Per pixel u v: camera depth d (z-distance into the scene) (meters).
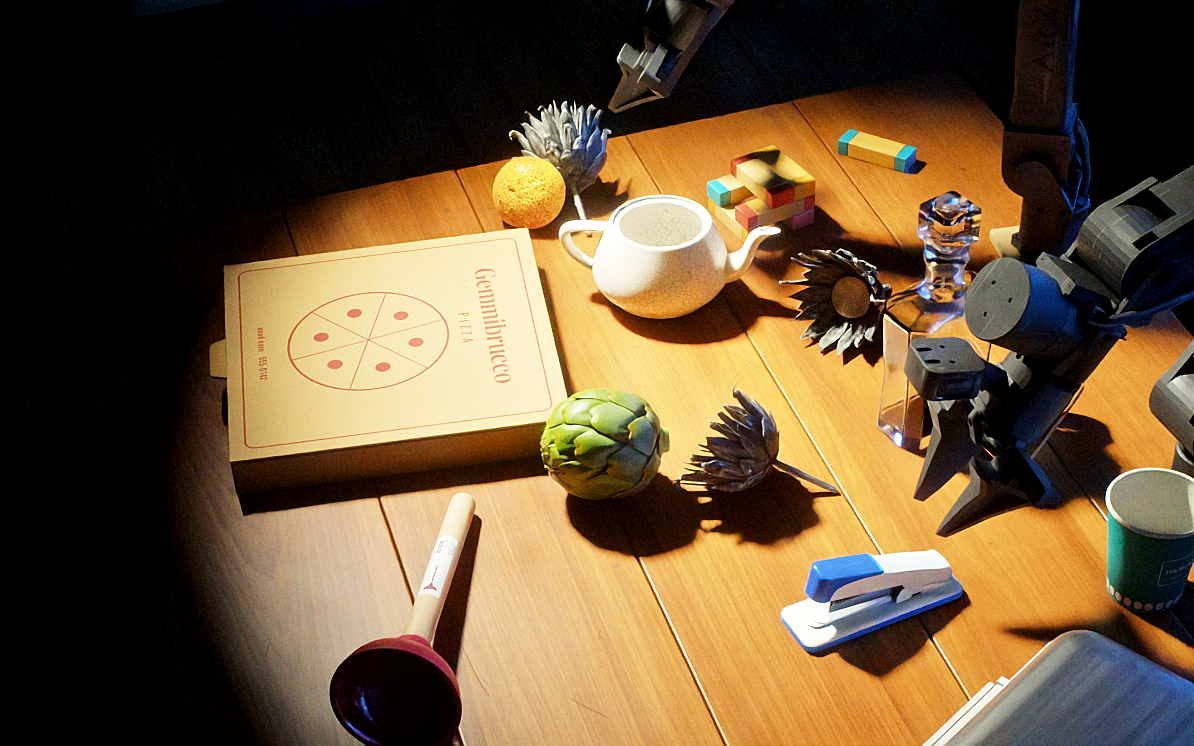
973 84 3.651
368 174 3.580
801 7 3.910
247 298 1.966
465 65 3.842
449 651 1.643
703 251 1.913
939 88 2.234
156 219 3.523
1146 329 1.887
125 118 3.790
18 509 2.968
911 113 2.200
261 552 1.749
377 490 1.800
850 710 1.563
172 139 3.720
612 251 1.926
